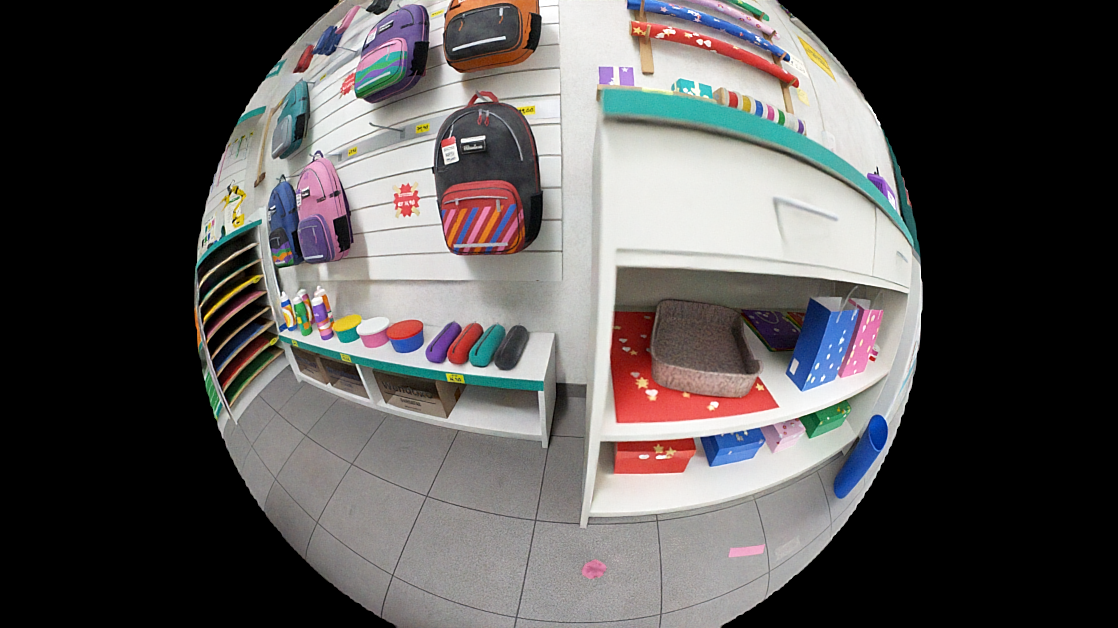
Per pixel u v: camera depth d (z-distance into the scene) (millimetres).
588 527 576
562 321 998
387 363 800
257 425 566
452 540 505
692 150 262
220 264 467
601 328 350
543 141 766
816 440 551
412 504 592
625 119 260
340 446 723
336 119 746
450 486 685
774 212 270
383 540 430
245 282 744
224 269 676
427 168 829
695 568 380
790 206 238
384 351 864
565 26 616
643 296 914
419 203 868
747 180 263
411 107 739
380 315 1083
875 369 375
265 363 899
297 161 816
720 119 225
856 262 263
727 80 618
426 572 376
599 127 311
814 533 231
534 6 463
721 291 876
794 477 538
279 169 851
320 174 651
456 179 641
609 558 474
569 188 832
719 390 468
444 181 650
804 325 454
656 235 302
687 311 793
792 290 836
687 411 457
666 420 442
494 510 624
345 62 620
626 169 280
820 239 268
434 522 550
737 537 428
